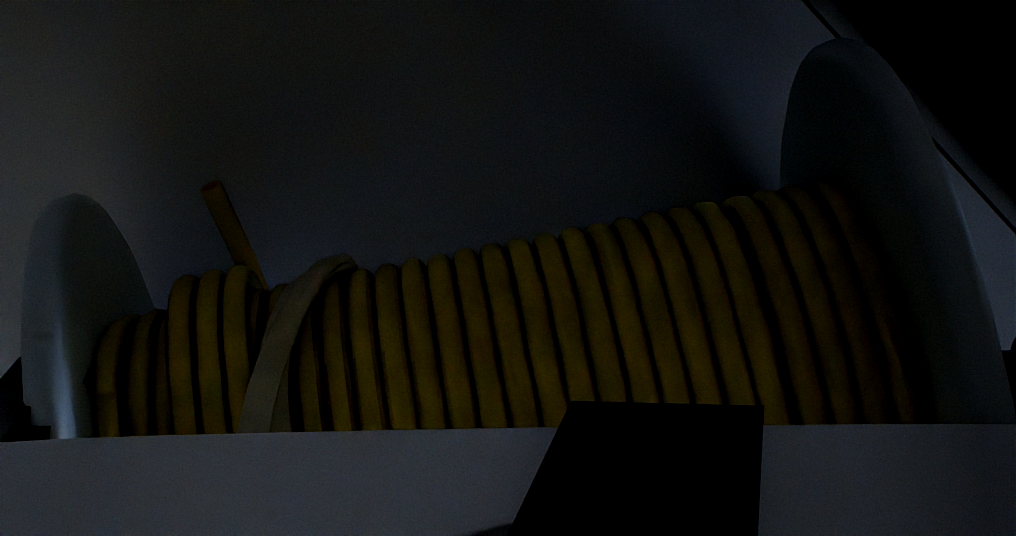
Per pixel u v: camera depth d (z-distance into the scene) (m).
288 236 0.236
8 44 0.223
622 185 0.233
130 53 0.223
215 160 0.230
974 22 0.505
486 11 0.221
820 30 0.223
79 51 0.223
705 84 0.226
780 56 0.225
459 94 0.227
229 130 0.228
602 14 0.222
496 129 0.229
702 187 0.233
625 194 0.234
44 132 0.228
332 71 0.225
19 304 0.240
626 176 0.232
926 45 0.314
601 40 0.223
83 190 0.232
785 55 0.225
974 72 0.555
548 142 0.230
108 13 0.221
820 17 0.222
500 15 0.222
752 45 0.224
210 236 0.236
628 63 0.225
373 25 0.222
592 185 0.233
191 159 0.230
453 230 0.236
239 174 0.231
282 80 0.225
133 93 0.226
